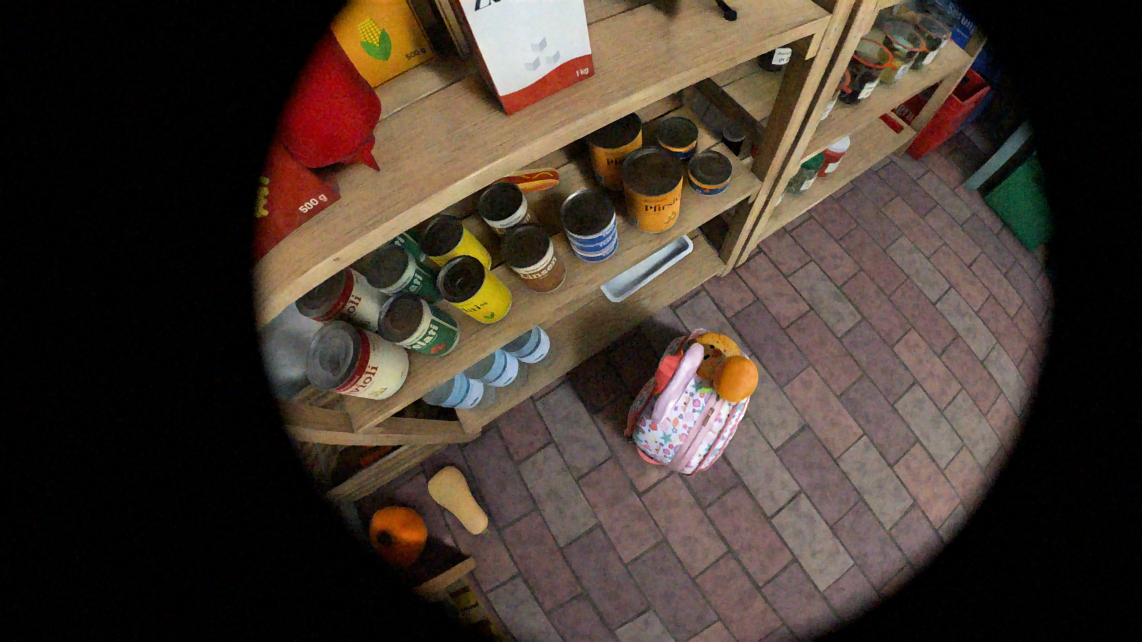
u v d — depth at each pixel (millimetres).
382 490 885
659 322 1096
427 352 525
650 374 1032
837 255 1190
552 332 982
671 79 336
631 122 613
